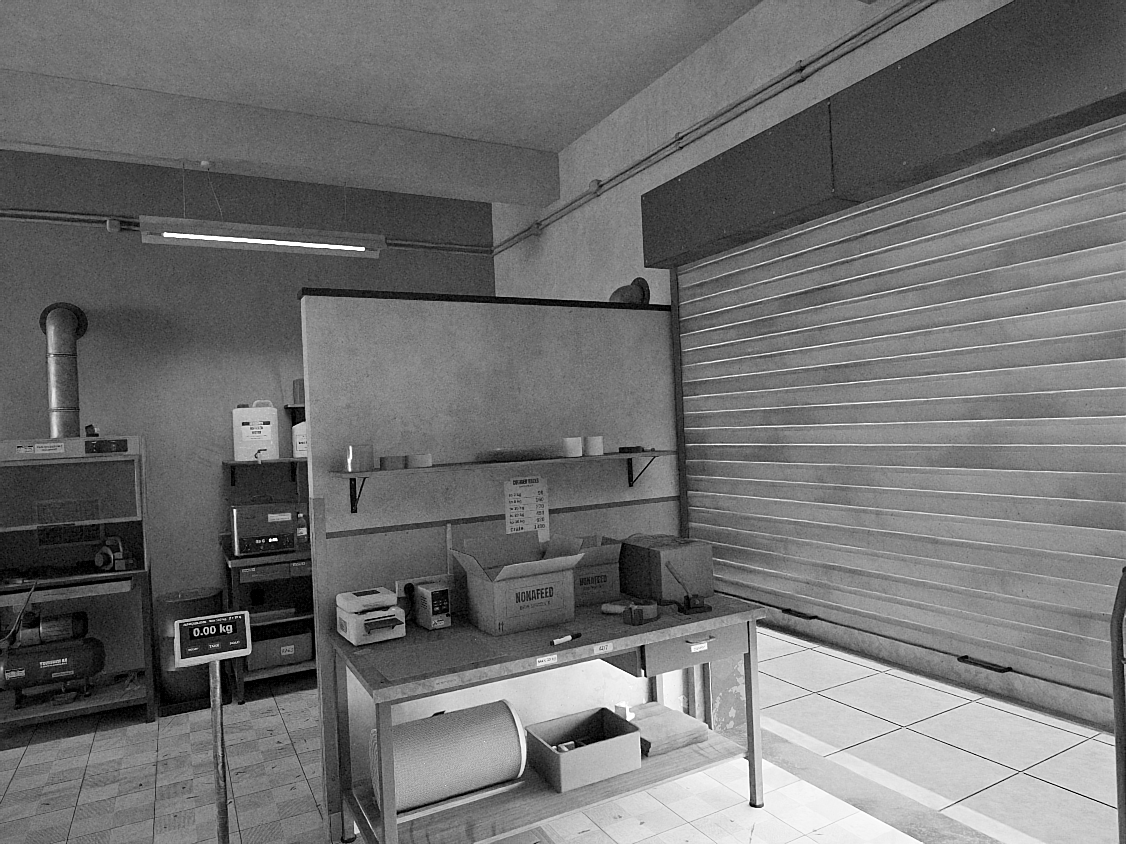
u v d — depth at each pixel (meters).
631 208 4.062
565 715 3.281
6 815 3.055
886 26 2.566
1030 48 1.921
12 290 4.286
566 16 3.178
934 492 2.407
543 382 3.270
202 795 3.175
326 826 2.798
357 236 4.222
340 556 2.828
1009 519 2.188
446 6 3.061
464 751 2.572
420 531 2.983
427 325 3.019
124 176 4.577
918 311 2.427
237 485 4.850
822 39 2.849
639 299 3.970
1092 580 1.989
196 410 4.744
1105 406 1.940
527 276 5.259
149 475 4.606
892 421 2.535
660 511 3.558
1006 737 3.386
